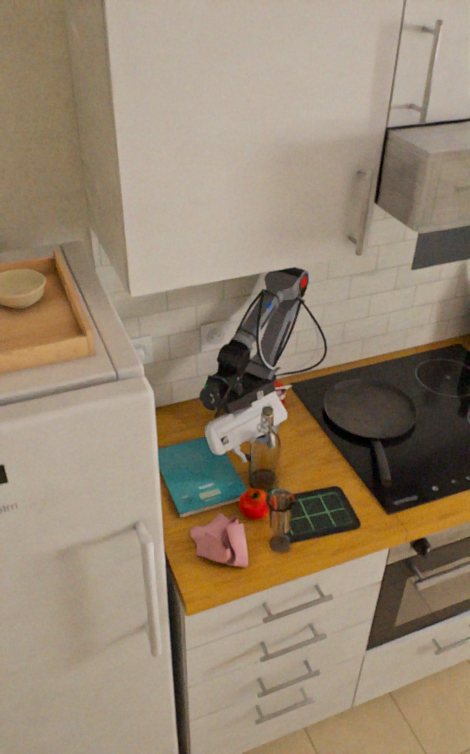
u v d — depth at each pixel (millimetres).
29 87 1273
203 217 1183
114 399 1009
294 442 1724
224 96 1076
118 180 1101
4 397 1005
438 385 1919
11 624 1201
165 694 1536
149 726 1592
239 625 1494
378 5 1085
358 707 2089
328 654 1732
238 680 1631
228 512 1532
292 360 1921
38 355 1050
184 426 1767
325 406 1815
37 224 1428
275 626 1554
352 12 1076
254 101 1099
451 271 1959
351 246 1344
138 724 1567
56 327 1143
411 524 1514
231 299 1717
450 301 2029
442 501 1571
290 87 1109
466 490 1597
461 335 2137
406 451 1697
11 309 1187
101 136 1142
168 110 1055
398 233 1803
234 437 1539
